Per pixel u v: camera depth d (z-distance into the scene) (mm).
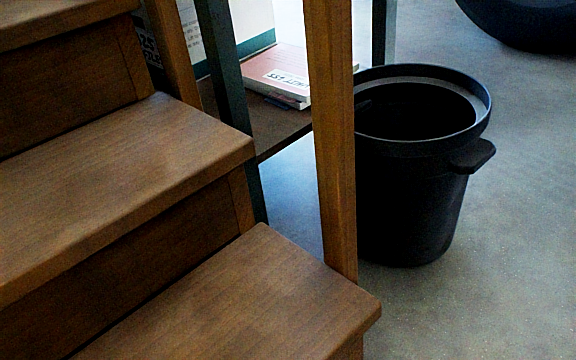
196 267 843
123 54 882
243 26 1441
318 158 682
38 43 777
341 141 642
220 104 954
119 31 860
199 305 774
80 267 683
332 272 799
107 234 654
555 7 1637
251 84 1298
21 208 693
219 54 868
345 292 764
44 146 827
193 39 1333
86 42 828
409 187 884
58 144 828
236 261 842
